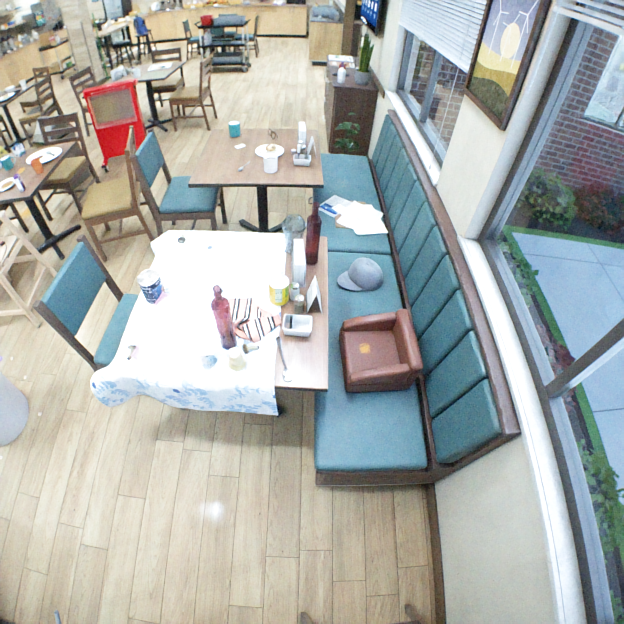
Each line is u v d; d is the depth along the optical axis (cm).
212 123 408.3
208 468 166.6
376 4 243.9
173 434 176.5
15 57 572.7
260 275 144.7
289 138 223.4
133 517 148.6
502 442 101.1
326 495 160.3
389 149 225.7
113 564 133.6
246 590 131.8
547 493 78.1
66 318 134.0
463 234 141.1
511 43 89.1
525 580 76.6
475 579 102.6
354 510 155.8
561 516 73.8
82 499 151.0
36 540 134.8
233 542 145.3
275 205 297.8
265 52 667.5
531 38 77.0
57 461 161.5
